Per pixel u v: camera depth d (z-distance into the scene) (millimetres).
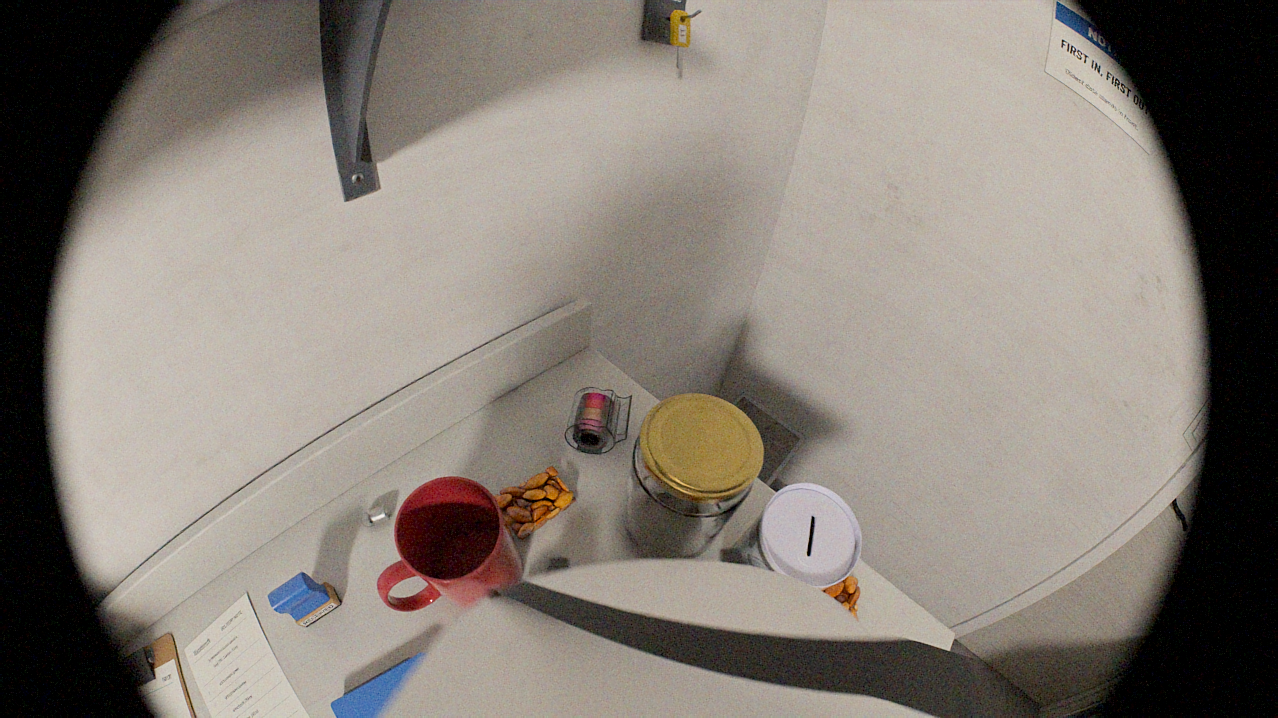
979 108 371
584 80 306
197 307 163
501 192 327
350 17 111
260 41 102
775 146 621
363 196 235
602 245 469
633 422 438
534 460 392
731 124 498
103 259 75
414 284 315
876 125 539
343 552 288
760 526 252
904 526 880
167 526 176
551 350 466
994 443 605
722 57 397
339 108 177
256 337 217
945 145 460
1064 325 404
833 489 1036
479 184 305
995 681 722
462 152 275
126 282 100
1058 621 524
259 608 220
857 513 999
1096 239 291
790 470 1137
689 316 755
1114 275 279
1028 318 467
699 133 464
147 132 69
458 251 331
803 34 466
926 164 507
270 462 271
